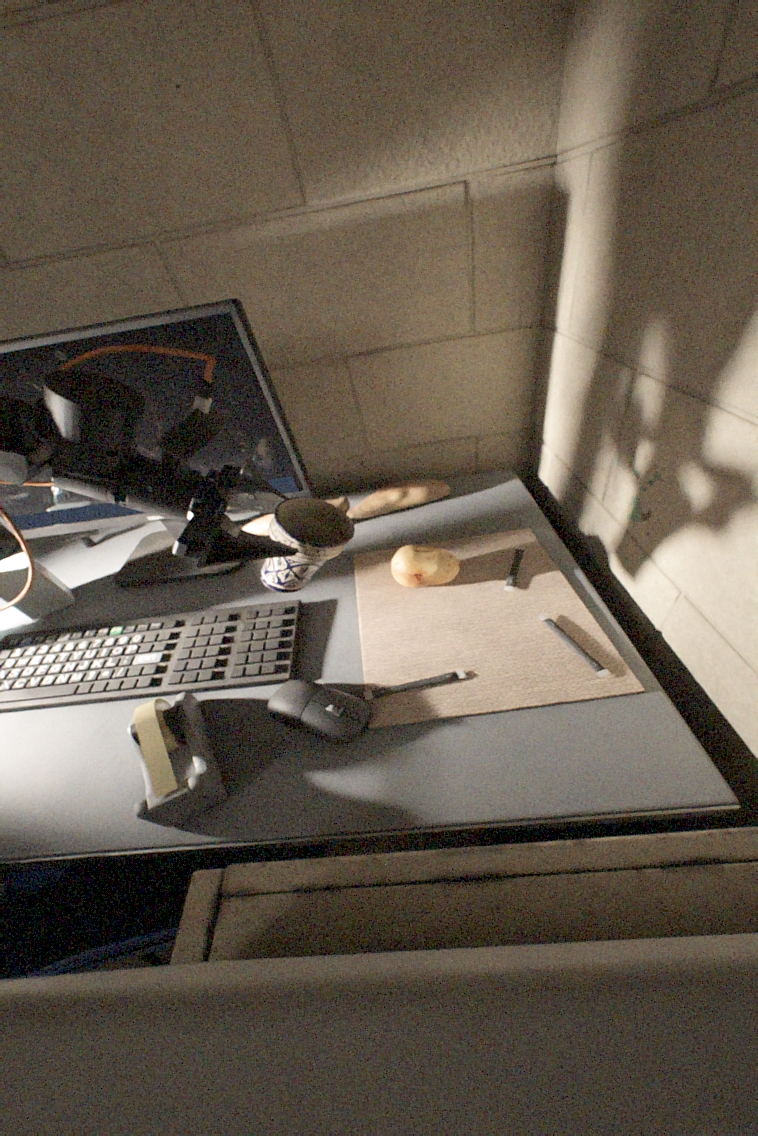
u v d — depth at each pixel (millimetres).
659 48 335
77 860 400
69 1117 71
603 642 482
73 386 309
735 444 335
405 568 557
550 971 78
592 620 509
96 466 342
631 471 493
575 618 515
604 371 510
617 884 229
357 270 611
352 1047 73
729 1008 70
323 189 544
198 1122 69
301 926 235
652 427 437
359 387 739
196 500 370
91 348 501
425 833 370
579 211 497
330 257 598
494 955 113
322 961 137
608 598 620
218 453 613
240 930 238
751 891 219
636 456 477
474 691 457
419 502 765
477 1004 75
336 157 522
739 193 290
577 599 539
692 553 413
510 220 575
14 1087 75
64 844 398
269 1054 74
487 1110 66
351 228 575
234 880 257
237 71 468
